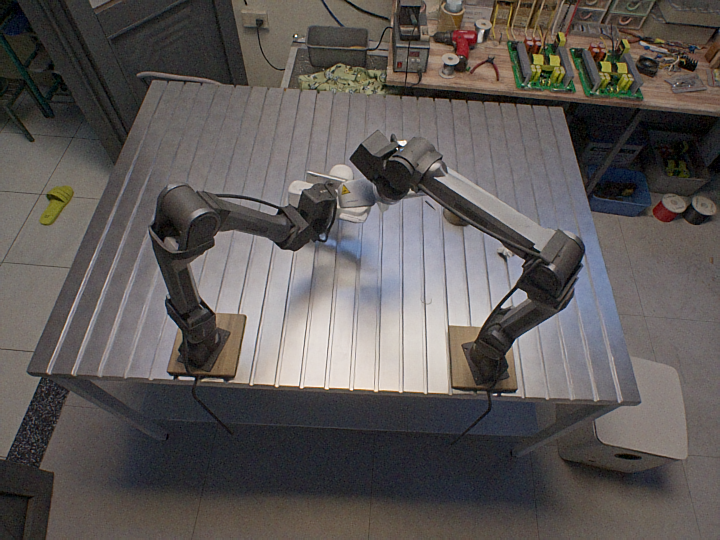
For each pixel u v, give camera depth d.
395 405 1.588
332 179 1.018
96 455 1.661
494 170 1.373
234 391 1.582
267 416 1.545
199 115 1.426
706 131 2.533
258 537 1.557
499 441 1.766
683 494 1.699
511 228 0.683
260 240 1.198
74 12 1.512
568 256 0.670
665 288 2.167
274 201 1.266
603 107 2.548
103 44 1.648
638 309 2.100
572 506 1.659
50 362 1.002
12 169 2.326
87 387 1.162
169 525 1.561
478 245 1.227
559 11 1.815
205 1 1.905
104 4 1.595
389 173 0.756
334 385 1.011
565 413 1.725
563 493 1.681
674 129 2.538
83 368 0.999
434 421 1.567
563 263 0.663
